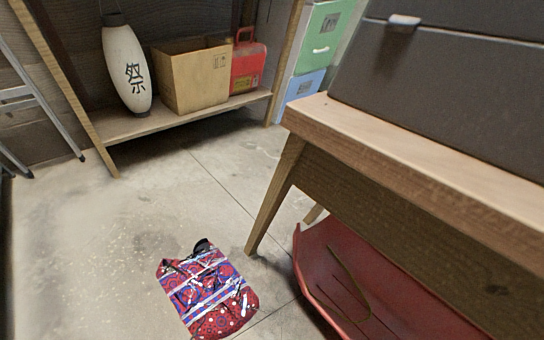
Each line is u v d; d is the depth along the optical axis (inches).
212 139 43.39
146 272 25.48
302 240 22.50
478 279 7.24
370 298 22.48
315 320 21.49
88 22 28.85
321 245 24.01
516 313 6.80
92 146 42.91
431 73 6.97
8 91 27.55
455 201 6.48
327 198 11.26
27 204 33.53
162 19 32.42
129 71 27.51
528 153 6.04
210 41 33.25
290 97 41.54
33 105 30.37
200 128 46.34
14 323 22.39
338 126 8.64
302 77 38.93
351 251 23.45
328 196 11.14
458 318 17.89
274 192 14.87
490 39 5.74
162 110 36.13
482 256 6.87
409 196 7.50
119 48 25.56
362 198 9.53
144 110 33.41
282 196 15.26
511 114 5.99
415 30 6.85
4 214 32.36
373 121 8.78
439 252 7.88
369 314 21.14
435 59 6.76
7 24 25.67
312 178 11.51
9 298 24.11
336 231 23.01
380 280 22.08
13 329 22.03
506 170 6.60
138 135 32.15
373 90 8.57
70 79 32.66
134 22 31.13
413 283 19.89
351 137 8.28
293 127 10.48
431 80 7.04
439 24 6.37
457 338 18.20
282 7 33.38
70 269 26.11
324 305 22.20
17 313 23.03
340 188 10.28
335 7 31.21
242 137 43.44
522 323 6.79
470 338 17.55
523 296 6.47
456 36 6.20
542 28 5.07
